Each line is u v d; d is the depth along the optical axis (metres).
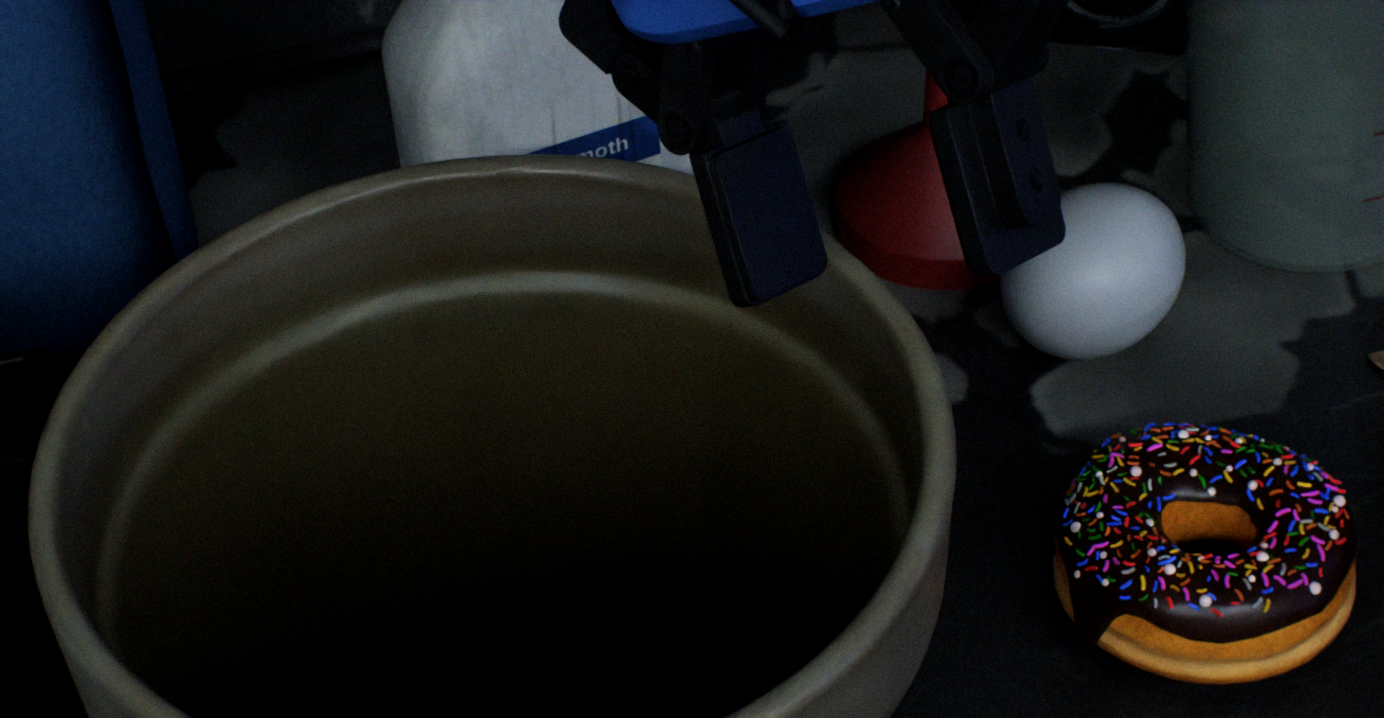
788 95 1.216
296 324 0.857
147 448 0.821
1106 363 1.080
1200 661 0.933
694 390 0.872
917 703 0.961
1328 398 1.058
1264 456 0.974
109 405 0.799
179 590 0.830
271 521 0.868
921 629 0.738
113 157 1.075
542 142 1.000
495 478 0.903
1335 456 1.035
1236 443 0.982
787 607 0.875
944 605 0.993
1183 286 1.110
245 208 1.182
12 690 0.984
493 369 0.884
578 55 0.984
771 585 0.880
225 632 0.852
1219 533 0.986
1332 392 1.060
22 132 1.037
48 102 1.037
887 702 0.732
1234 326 1.091
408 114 0.995
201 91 1.245
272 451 0.862
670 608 0.916
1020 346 1.090
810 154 1.185
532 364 0.884
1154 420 1.055
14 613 1.012
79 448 0.780
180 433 0.831
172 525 0.828
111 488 0.802
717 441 0.875
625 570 0.916
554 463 0.901
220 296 0.832
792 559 0.867
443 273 0.868
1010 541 1.014
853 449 0.822
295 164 1.202
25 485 1.060
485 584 0.921
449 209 0.855
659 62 0.700
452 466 0.898
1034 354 1.086
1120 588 0.933
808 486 0.850
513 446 0.898
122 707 0.703
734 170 0.686
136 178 1.092
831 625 0.848
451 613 0.922
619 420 0.889
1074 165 1.169
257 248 0.834
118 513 0.805
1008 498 1.030
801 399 0.841
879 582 0.800
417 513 0.901
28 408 1.058
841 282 0.806
